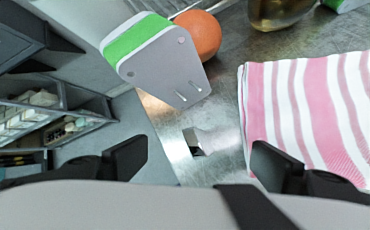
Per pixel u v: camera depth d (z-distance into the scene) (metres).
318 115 0.126
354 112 0.118
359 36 0.149
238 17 0.210
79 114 0.997
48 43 0.598
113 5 0.096
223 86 0.178
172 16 0.204
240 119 0.147
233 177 0.140
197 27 0.137
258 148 0.084
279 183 0.061
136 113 1.336
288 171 0.057
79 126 1.217
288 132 0.129
